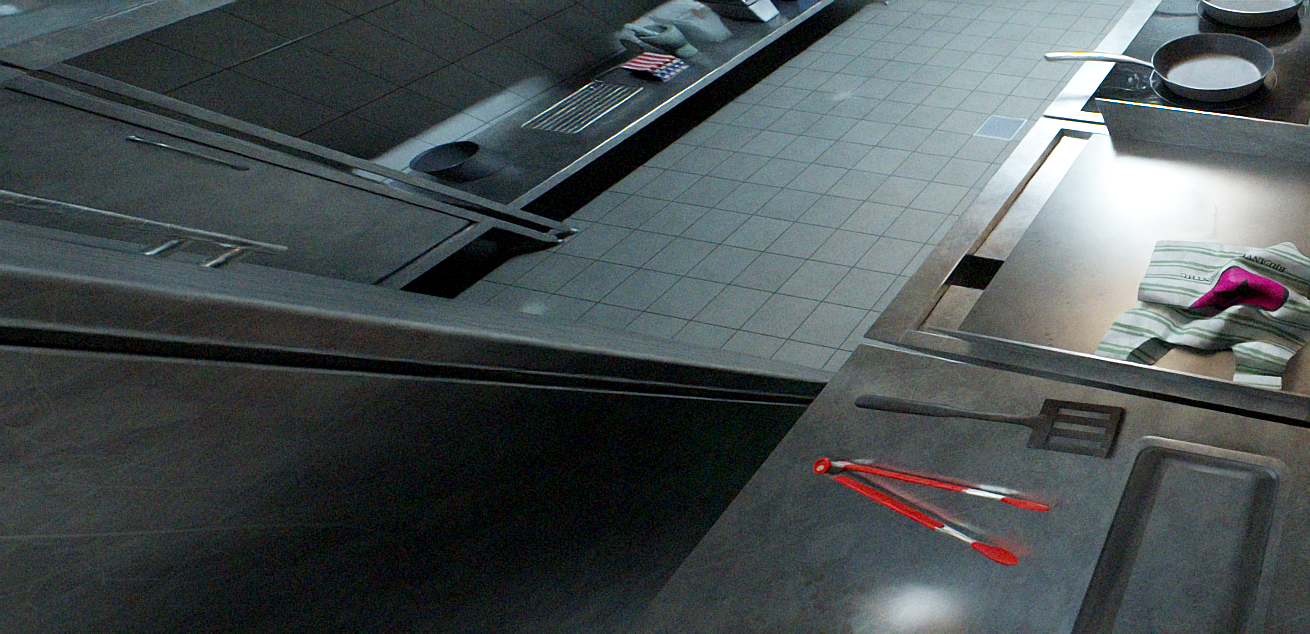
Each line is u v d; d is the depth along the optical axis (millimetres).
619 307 1560
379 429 403
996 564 448
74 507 303
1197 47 892
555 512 528
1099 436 502
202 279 409
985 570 445
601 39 1996
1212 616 426
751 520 467
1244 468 470
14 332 280
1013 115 2114
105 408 303
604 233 1731
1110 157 756
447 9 1638
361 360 392
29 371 282
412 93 1620
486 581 491
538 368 483
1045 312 599
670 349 802
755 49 2090
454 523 459
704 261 1665
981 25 2524
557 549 539
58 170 993
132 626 330
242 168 1150
